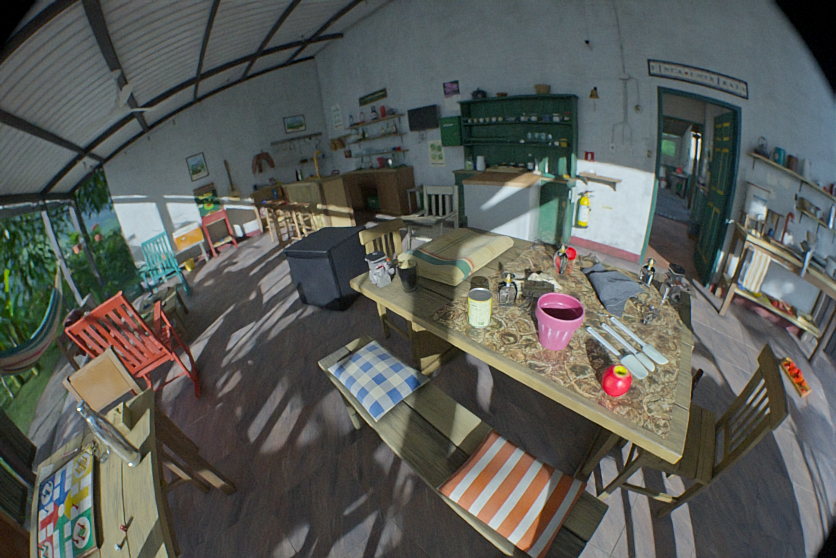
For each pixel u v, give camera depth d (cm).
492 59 259.8
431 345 164.8
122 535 30.3
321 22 300.3
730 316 153.7
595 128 224.6
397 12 293.7
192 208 454.6
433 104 363.7
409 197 461.0
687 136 548.7
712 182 180.0
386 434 92.6
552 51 203.5
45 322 144.4
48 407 145.0
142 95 201.1
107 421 43.9
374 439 138.4
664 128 689.7
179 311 269.6
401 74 368.6
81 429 130.8
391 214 516.2
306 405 162.2
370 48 374.2
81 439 52.5
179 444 84.7
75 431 126.9
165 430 79.2
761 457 53.9
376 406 96.9
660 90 144.4
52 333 147.6
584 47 175.0
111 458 49.6
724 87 82.5
